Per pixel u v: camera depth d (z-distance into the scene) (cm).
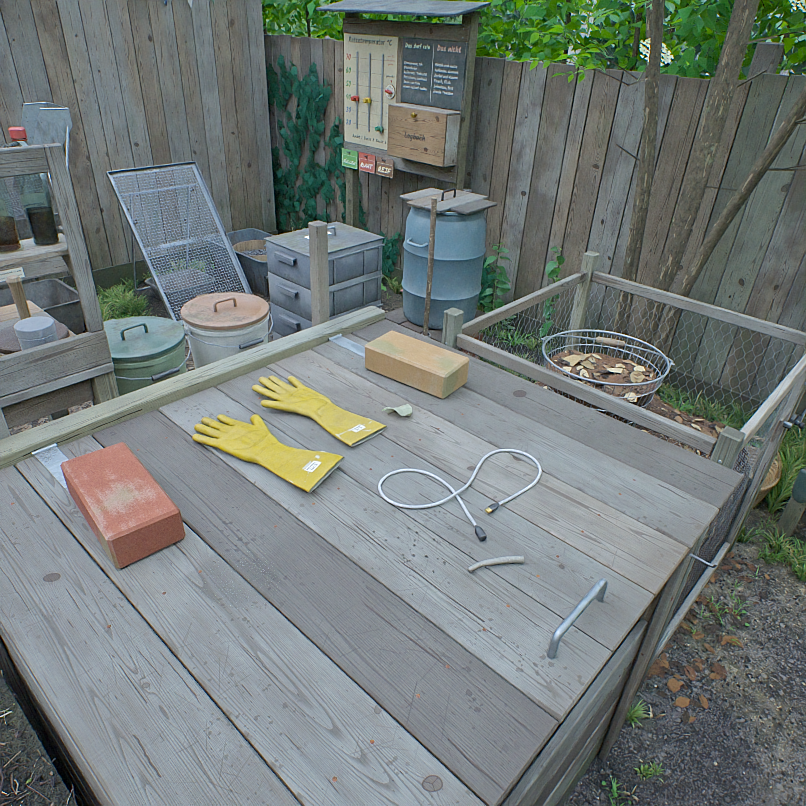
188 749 72.3
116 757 71.1
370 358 149.4
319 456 117.9
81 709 75.8
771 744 174.9
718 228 240.1
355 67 381.8
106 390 174.6
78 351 163.4
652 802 160.2
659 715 178.8
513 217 369.9
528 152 347.8
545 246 362.1
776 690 189.5
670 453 128.1
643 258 325.0
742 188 228.2
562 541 104.5
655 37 218.5
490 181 372.0
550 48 370.3
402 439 127.9
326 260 161.9
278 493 111.6
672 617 210.9
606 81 305.7
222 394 139.5
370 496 112.1
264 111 463.8
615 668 131.3
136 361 189.3
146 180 388.2
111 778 69.2
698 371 327.0
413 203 283.6
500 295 397.5
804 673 195.1
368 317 174.2
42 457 116.8
